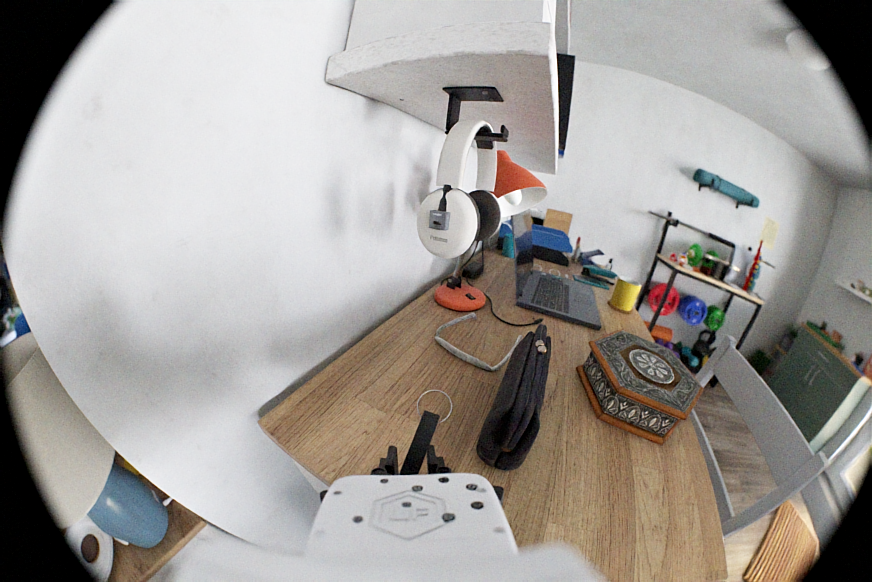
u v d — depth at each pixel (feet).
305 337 1.131
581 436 0.973
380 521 0.293
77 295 0.197
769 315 3.910
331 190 1.023
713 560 0.287
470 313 1.809
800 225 2.545
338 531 0.255
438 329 1.588
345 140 0.976
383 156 1.258
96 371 0.253
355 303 1.448
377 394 1.120
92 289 0.242
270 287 0.877
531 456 0.886
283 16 0.404
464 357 1.401
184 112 0.341
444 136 1.789
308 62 0.612
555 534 0.581
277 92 0.582
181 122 0.349
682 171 4.173
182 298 0.535
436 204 0.858
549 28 0.404
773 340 3.963
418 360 1.381
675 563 0.356
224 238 0.636
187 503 0.496
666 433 0.903
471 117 1.256
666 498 0.618
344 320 1.391
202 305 0.611
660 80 3.377
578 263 3.838
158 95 0.242
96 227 0.224
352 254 1.304
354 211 1.212
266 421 0.850
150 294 0.426
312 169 0.883
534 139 1.554
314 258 1.063
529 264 2.635
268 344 0.923
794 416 2.156
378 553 0.220
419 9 0.523
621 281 2.230
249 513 0.824
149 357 0.435
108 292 0.292
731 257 3.864
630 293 2.173
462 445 0.924
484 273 2.788
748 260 3.538
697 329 5.354
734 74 1.609
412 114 1.287
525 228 2.376
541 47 0.444
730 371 1.066
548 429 1.014
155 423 0.439
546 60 0.480
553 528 0.603
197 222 0.526
